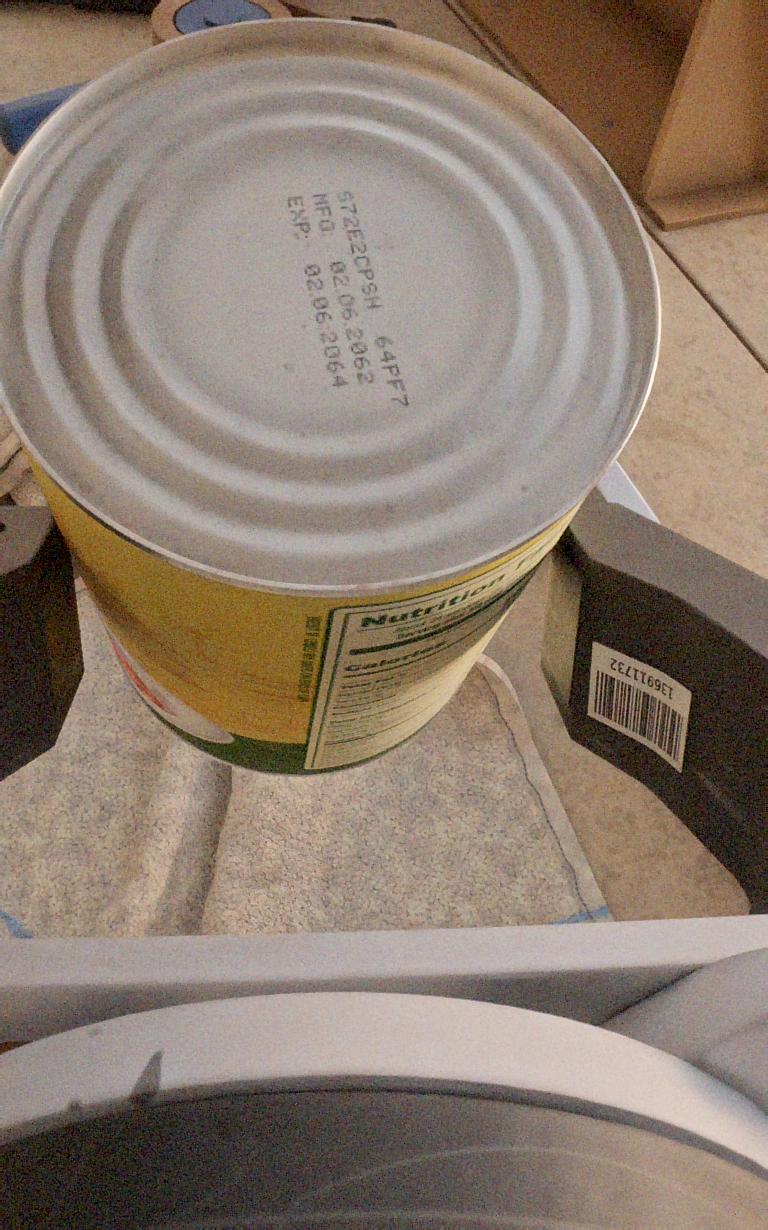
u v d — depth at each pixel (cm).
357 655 12.2
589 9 91.6
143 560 10.5
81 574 14.3
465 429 11.0
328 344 11.3
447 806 48.1
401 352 11.3
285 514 10.5
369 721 16.0
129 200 11.7
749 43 67.3
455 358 11.3
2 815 45.9
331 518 10.5
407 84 12.6
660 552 12.5
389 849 46.3
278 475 10.7
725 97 70.4
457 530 10.6
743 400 65.7
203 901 44.5
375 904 45.2
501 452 10.9
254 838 44.0
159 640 13.3
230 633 11.7
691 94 69.0
